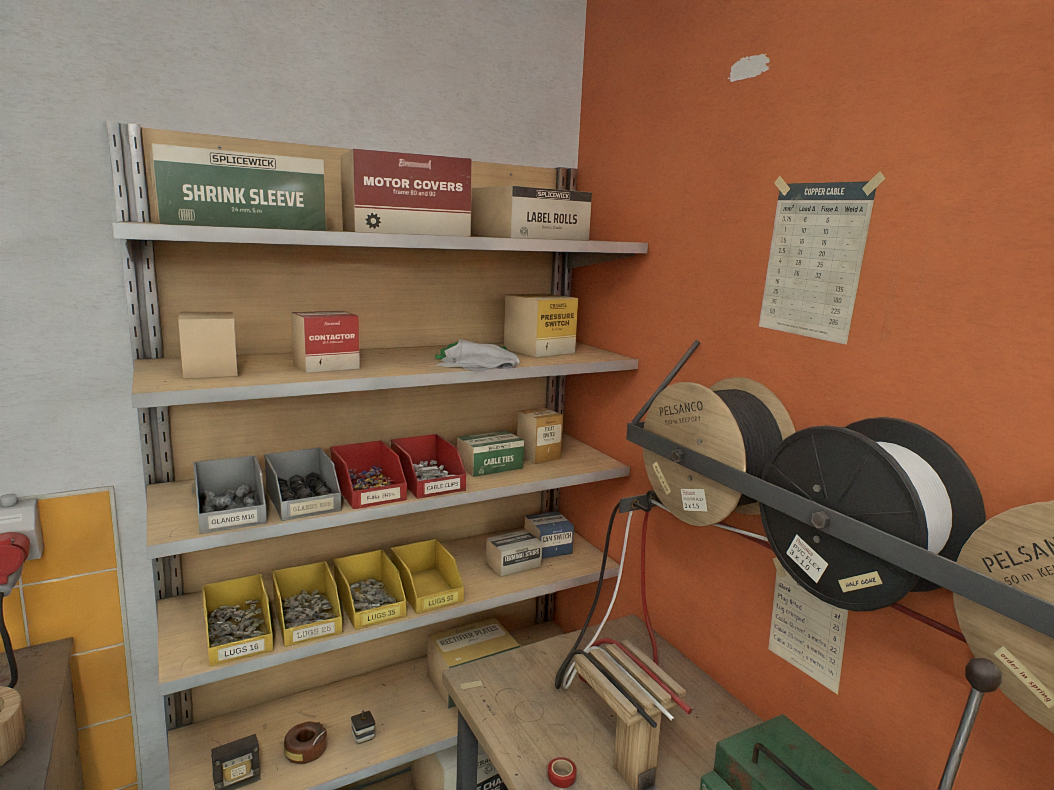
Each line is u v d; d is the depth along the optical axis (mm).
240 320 1617
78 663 1630
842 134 1231
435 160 1469
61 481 1533
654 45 1651
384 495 1513
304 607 1634
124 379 1546
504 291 1938
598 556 1955
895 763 1242
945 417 1109
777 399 1356
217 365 1367
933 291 1110
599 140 1877
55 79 1373
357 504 1489
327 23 1582
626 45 1744
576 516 2141
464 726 1598
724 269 1504
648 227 1721
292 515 1421
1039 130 969
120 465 1582
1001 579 883
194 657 1444
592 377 1998
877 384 1207
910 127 1124
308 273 1667
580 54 1907
